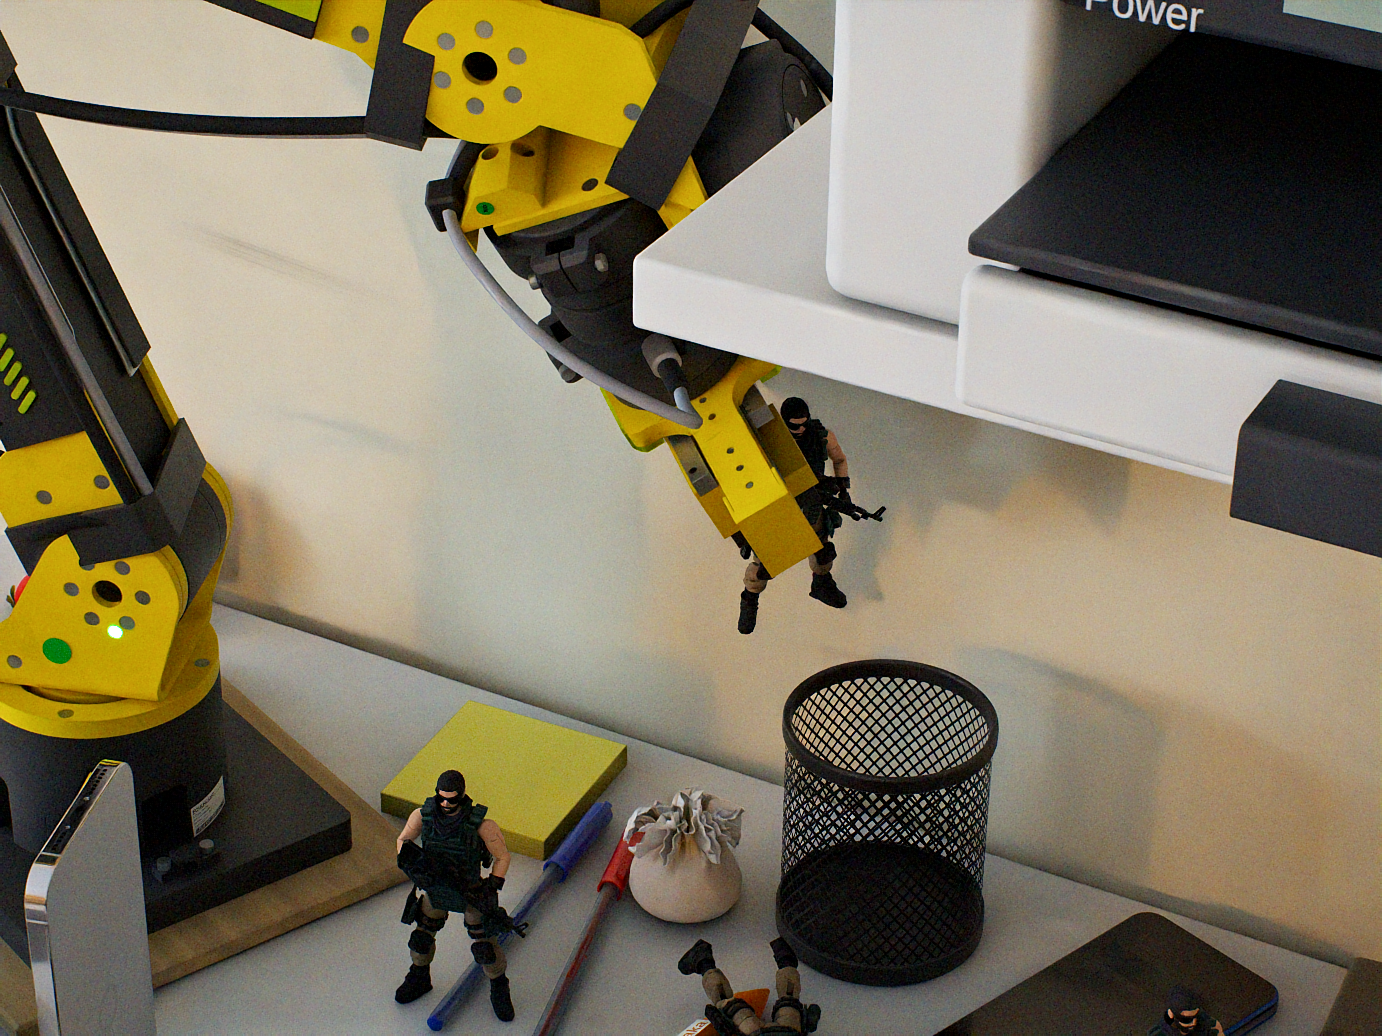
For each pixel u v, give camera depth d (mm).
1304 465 720
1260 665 1237
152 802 1301
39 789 1251
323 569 1457
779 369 1184
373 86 1081
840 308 862
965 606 1292
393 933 1271
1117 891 1320
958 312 845
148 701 1242
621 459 1343
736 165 1079
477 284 1338
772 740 1373
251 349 1417
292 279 1386
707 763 1374
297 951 1261
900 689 1271
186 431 1240
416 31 1070
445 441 1386
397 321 1368
